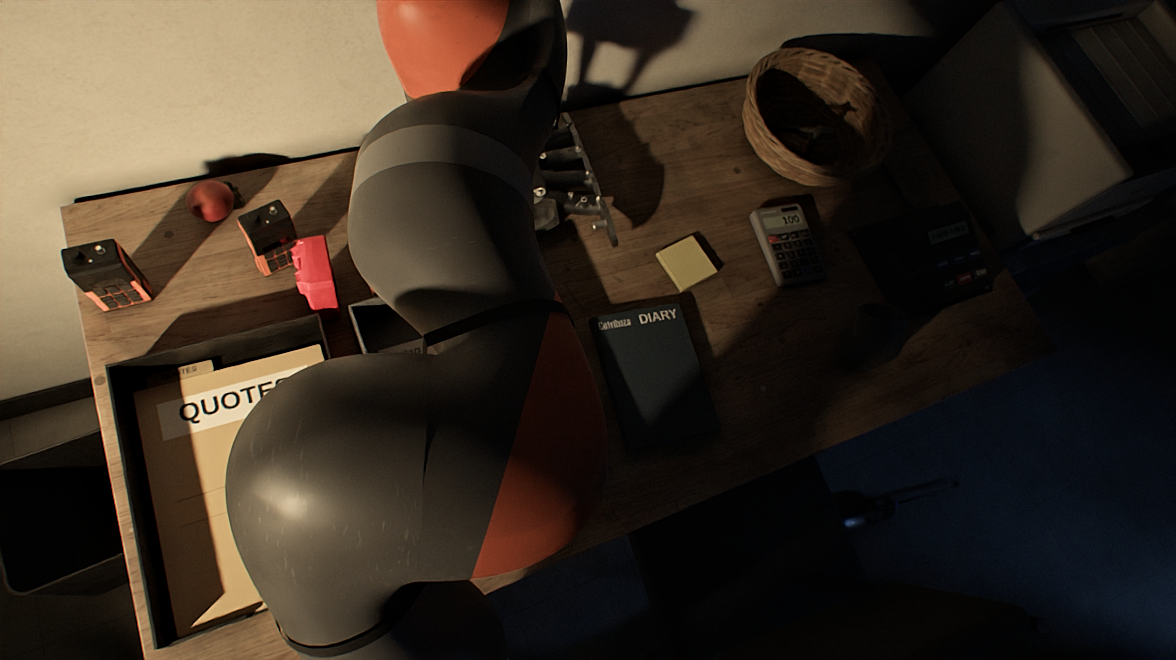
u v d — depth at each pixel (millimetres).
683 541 1238
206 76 859
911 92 1539
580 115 1205
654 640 1617
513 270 430
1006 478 1997
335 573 369
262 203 1013
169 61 818
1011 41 1311
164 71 828
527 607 1584
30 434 1497
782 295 1153
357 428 353
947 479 1953
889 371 1142
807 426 1070
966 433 2025
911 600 1075
